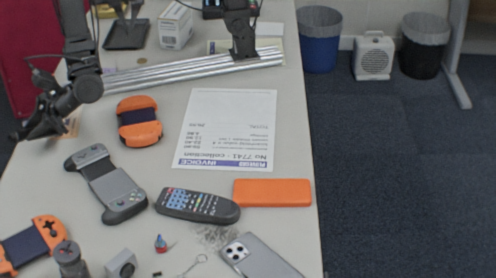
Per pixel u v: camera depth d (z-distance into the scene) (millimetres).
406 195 2367
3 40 2474
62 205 1065
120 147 1200
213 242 989
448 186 2399
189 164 1151
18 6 2381
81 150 1152
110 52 1523
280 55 1422
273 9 1700
